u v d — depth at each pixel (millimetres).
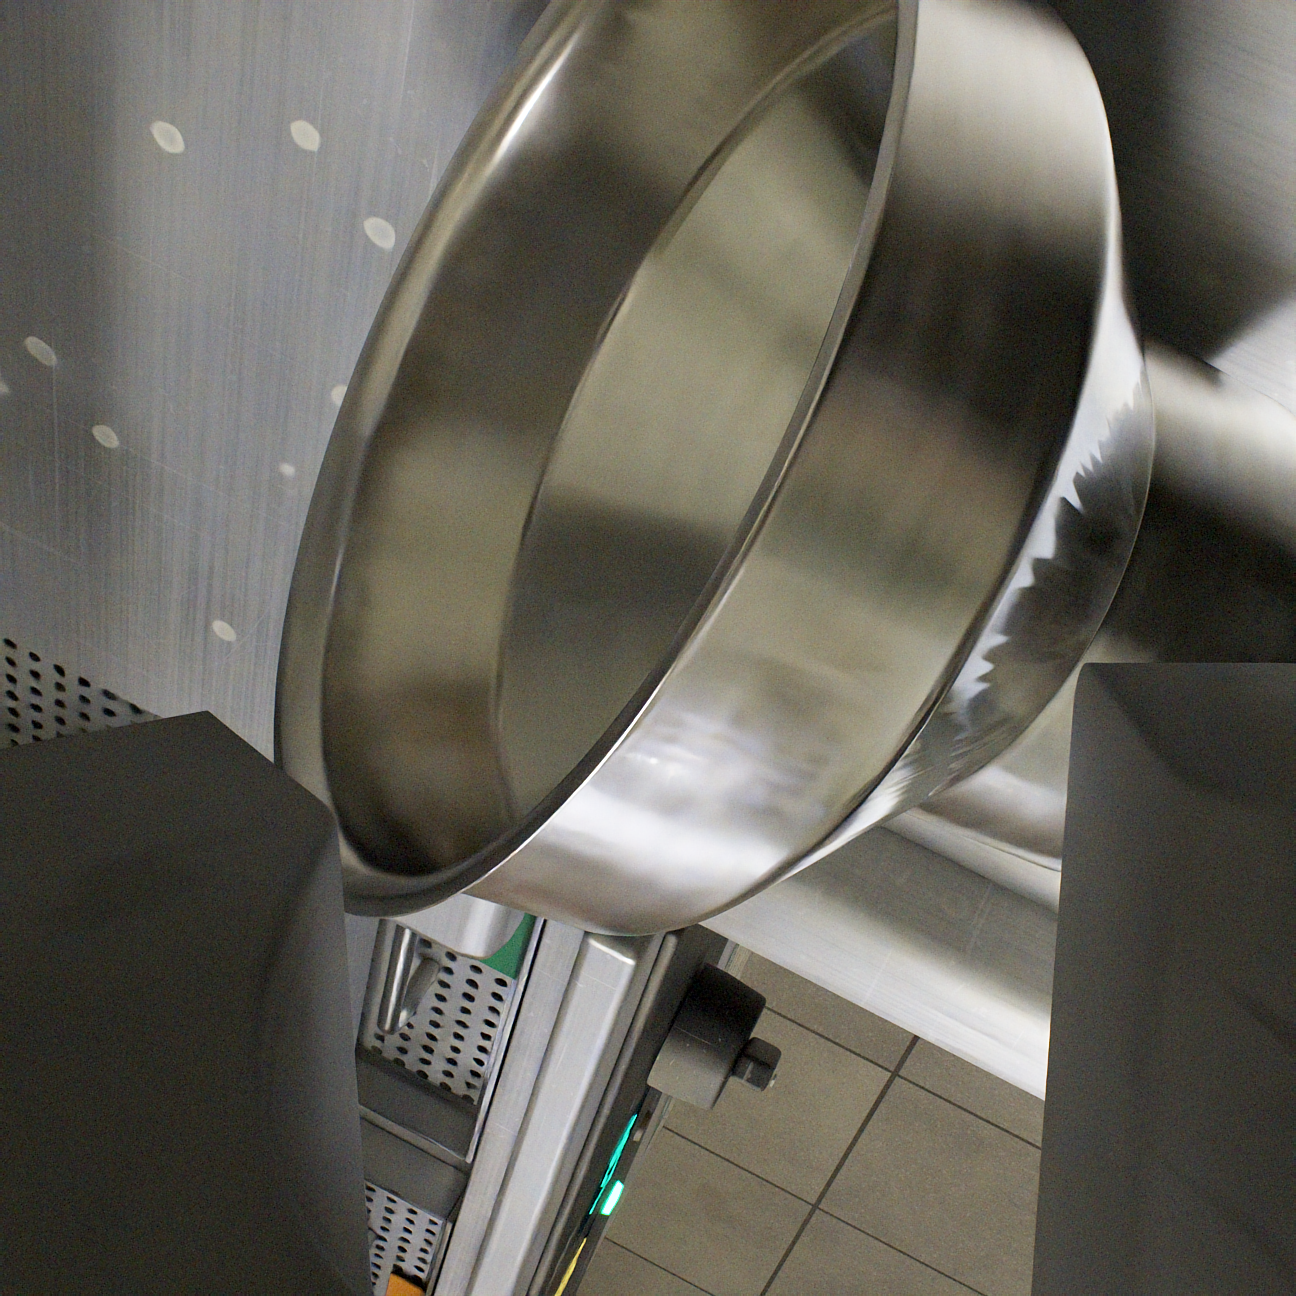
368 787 292
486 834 297
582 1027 514
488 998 718
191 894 80
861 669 222
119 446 435
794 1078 2172
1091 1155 113
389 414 324
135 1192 59
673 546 329
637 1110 704
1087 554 245
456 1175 816
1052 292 223
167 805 93
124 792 96
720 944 718
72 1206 59
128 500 446
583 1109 544
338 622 312
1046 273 223
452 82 337
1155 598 264
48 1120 63
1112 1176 107
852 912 404
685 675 217
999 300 219
